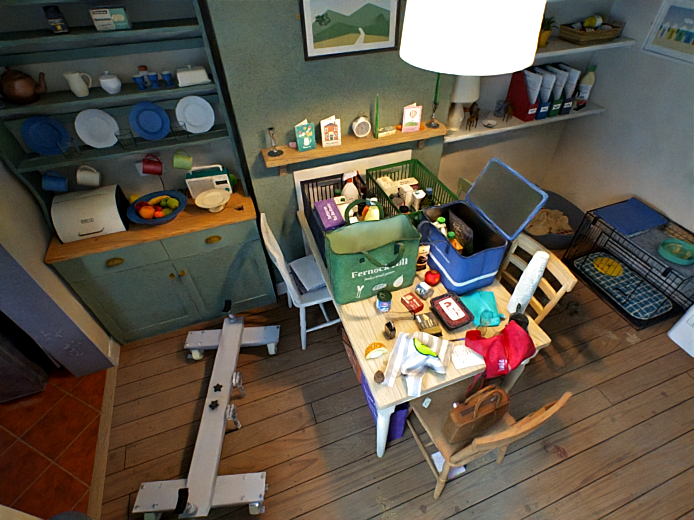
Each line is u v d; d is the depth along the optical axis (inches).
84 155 74.82
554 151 134.59
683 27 89.45
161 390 88.95
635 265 115.89
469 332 64.03
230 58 66.50
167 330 100.87
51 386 89.88
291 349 97.16
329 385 89.64
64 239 76.92
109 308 88.13
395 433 77.96
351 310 69.39
